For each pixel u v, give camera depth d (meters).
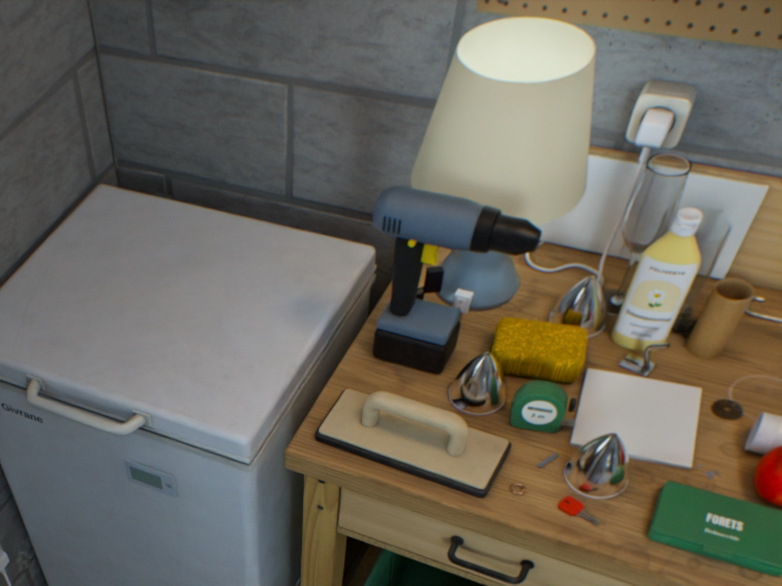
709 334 1.194
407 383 1.260
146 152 1.674
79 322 1.459
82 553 1.839
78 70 1.537
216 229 1.559
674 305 1.176
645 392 1.193
